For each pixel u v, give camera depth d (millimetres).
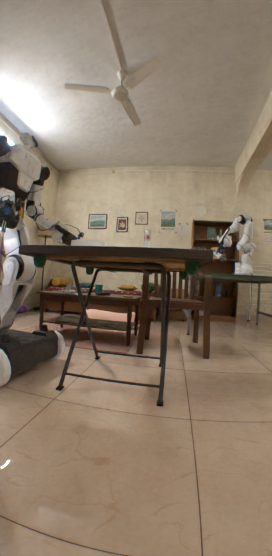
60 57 1940
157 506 451
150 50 1854
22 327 2439
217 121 2877
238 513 404
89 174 4611
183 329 2968
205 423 848
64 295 2100
